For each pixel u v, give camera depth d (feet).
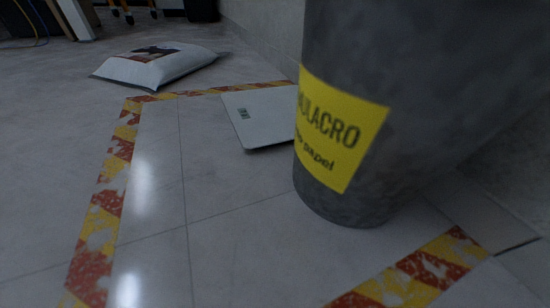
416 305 0.757
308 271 0.833
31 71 2.285
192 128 1.570
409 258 0.897
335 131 0.623
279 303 0.741
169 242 0.886
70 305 0.685
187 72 2.364
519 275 0.835
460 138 0.488
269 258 0.864
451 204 1.047
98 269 0.779
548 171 0.707
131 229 0.918
